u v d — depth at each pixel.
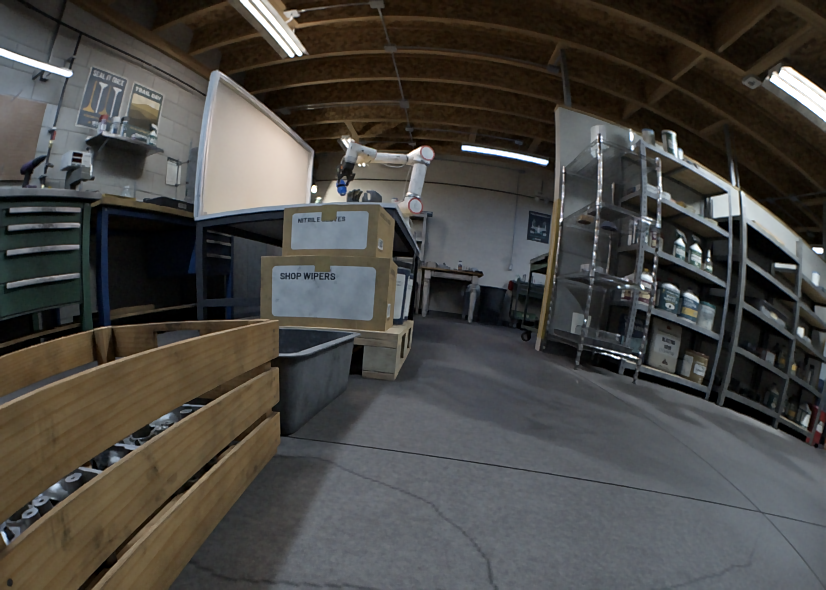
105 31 0.684
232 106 1.517
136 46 1.020
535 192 4.751
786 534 0.411
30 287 1.054
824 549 0.346
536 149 3.631
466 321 5.593
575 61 1.431
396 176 5.170
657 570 0.352
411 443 0.644
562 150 1.743
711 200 1.461
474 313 6.096
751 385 2.060
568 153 1.742
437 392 0.992
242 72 2.367
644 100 1.421
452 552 0.381
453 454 0.614
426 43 1.704
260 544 0.373
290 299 1.025
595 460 0.646
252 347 0.406
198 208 1.650
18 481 0.134
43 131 0.923
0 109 0.519
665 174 1.512
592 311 2.284
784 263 1.245
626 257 2.015
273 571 0.339
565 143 1.704
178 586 0.307
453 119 3.283
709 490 0.566
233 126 1.632
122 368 0.205
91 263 1.896
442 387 1.052
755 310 1.453
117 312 1.809
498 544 0.397
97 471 0.302
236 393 0.385
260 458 0.486
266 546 0.371
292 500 0.454
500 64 1.989
